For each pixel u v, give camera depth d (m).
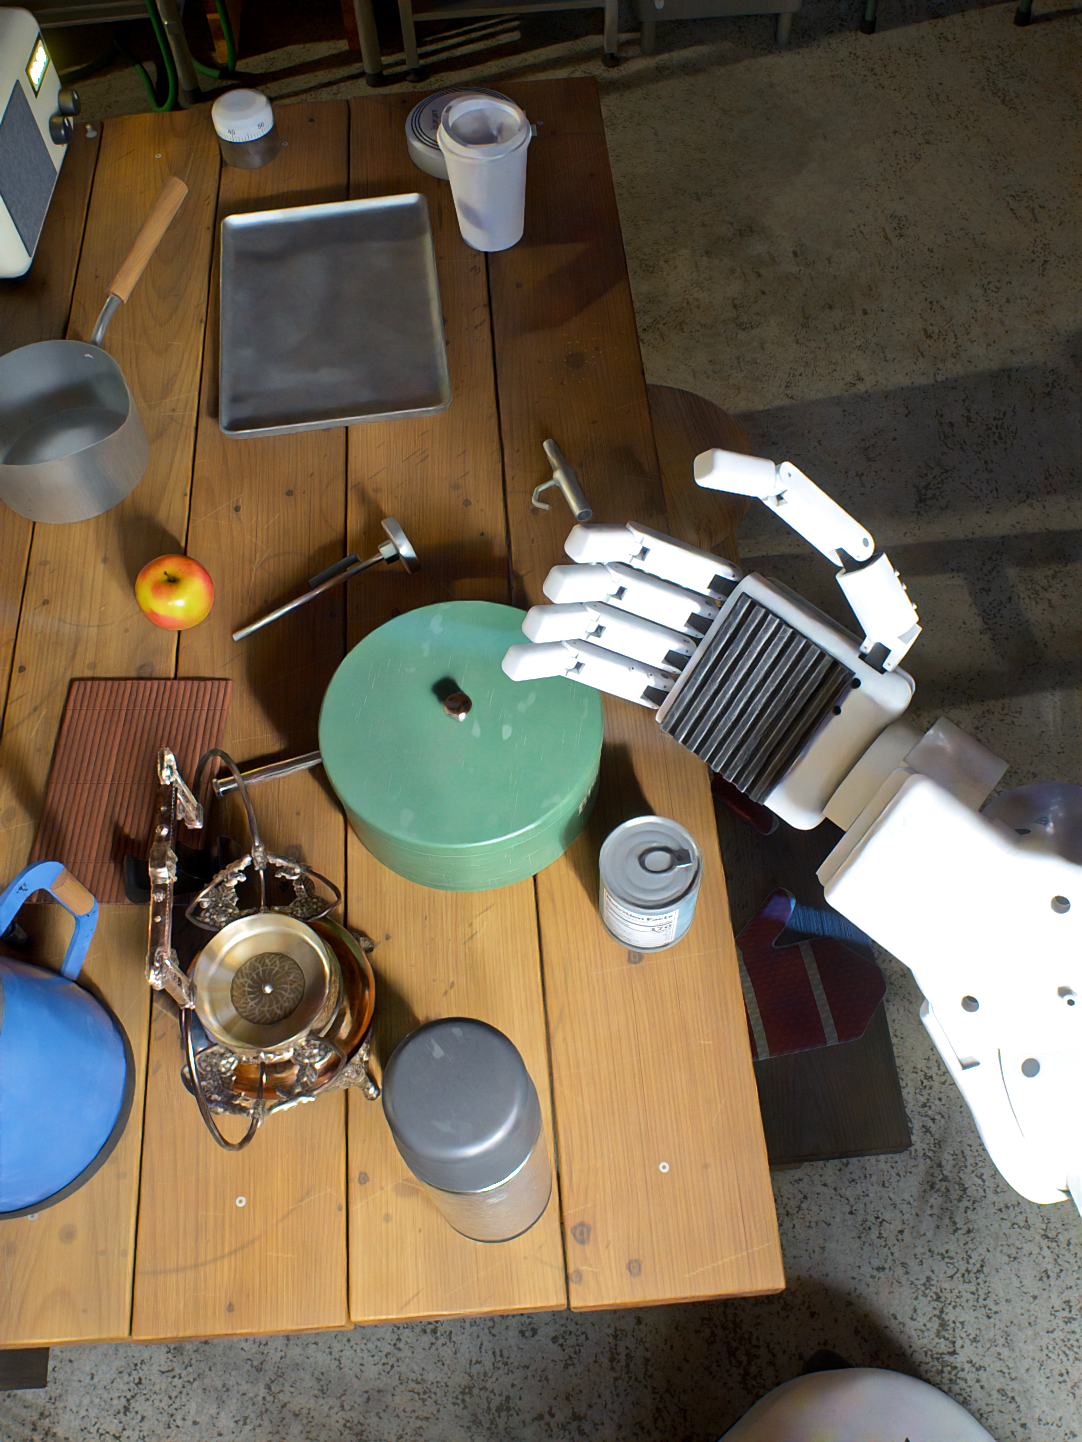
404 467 1.103
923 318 2.212
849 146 2.451
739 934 1.190
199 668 1.008
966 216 2.341
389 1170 0.814
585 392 1.139
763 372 2.159
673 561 0.518
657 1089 0.834
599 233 1.243
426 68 2.621
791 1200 1.503
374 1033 0.859
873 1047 1.143
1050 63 2.571
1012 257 2.283
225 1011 0.781
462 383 1.149
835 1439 1.049
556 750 0.861
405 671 0.896
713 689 0.532
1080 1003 0.445
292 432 1.124
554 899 0.902
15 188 1.177
